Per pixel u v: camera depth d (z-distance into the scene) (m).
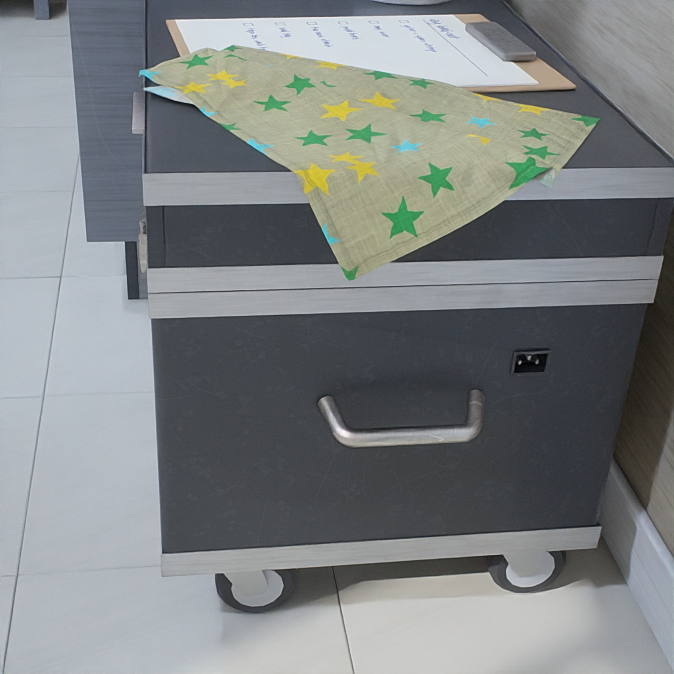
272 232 0.753
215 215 0.740
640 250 0.805
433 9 1.124
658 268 0.814
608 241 0.797
